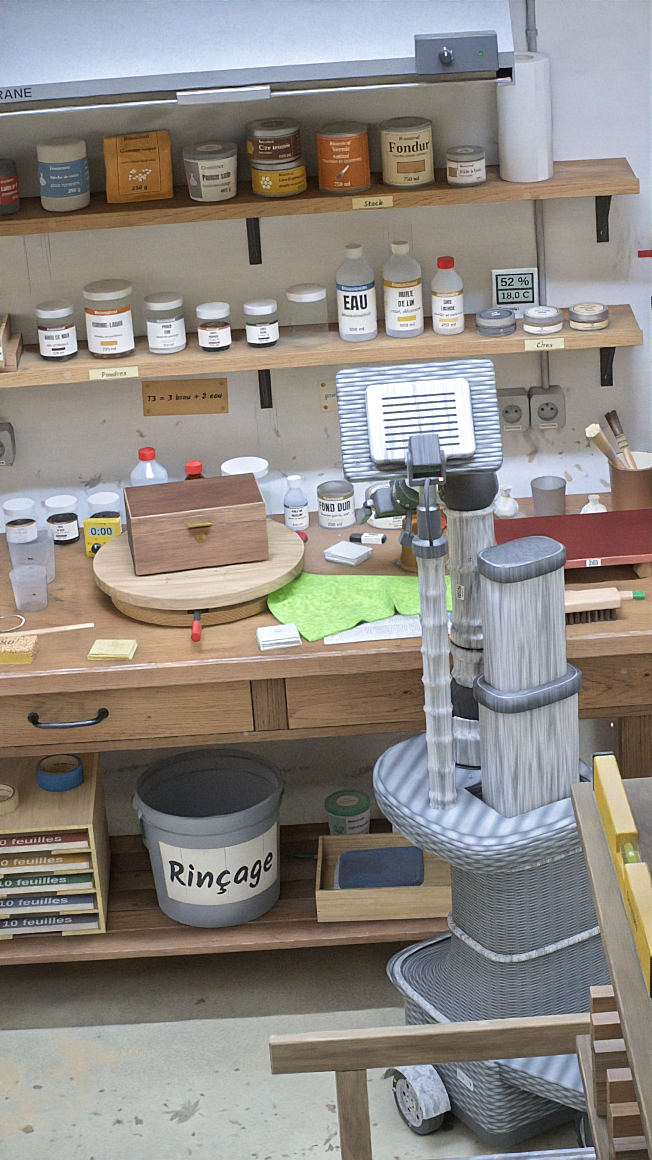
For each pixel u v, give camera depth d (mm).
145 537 4662
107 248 4910
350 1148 3201
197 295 4953
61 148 4684
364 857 5031
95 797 4960
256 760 5039
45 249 4908
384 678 4581
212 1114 4696
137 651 4565
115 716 4600
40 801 4935
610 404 5065
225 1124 4665
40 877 4926
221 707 4597
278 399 5045
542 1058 4373
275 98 4798
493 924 4312
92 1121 4696
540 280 4937
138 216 4685
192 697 4588
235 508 4668
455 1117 4640
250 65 4273
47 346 4847
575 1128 4473
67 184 4709
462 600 4318
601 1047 2605
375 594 4683
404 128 4690
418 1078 4531
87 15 4326
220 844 4841
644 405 5067
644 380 5046
